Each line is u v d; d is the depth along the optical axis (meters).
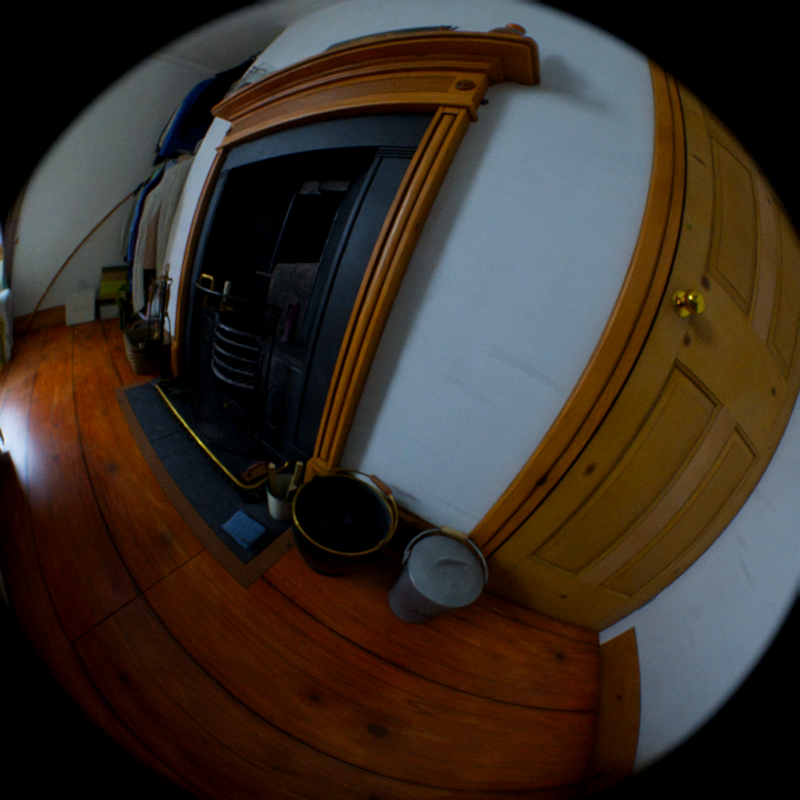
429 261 0.467
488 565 0.627
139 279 0.867
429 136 0.322
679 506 0.356
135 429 0.646
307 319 0.825
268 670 0.304
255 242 0.790
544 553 0.552
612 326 0.344
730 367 0.232
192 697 0.164
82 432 0.473
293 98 0.352
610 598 0.487
